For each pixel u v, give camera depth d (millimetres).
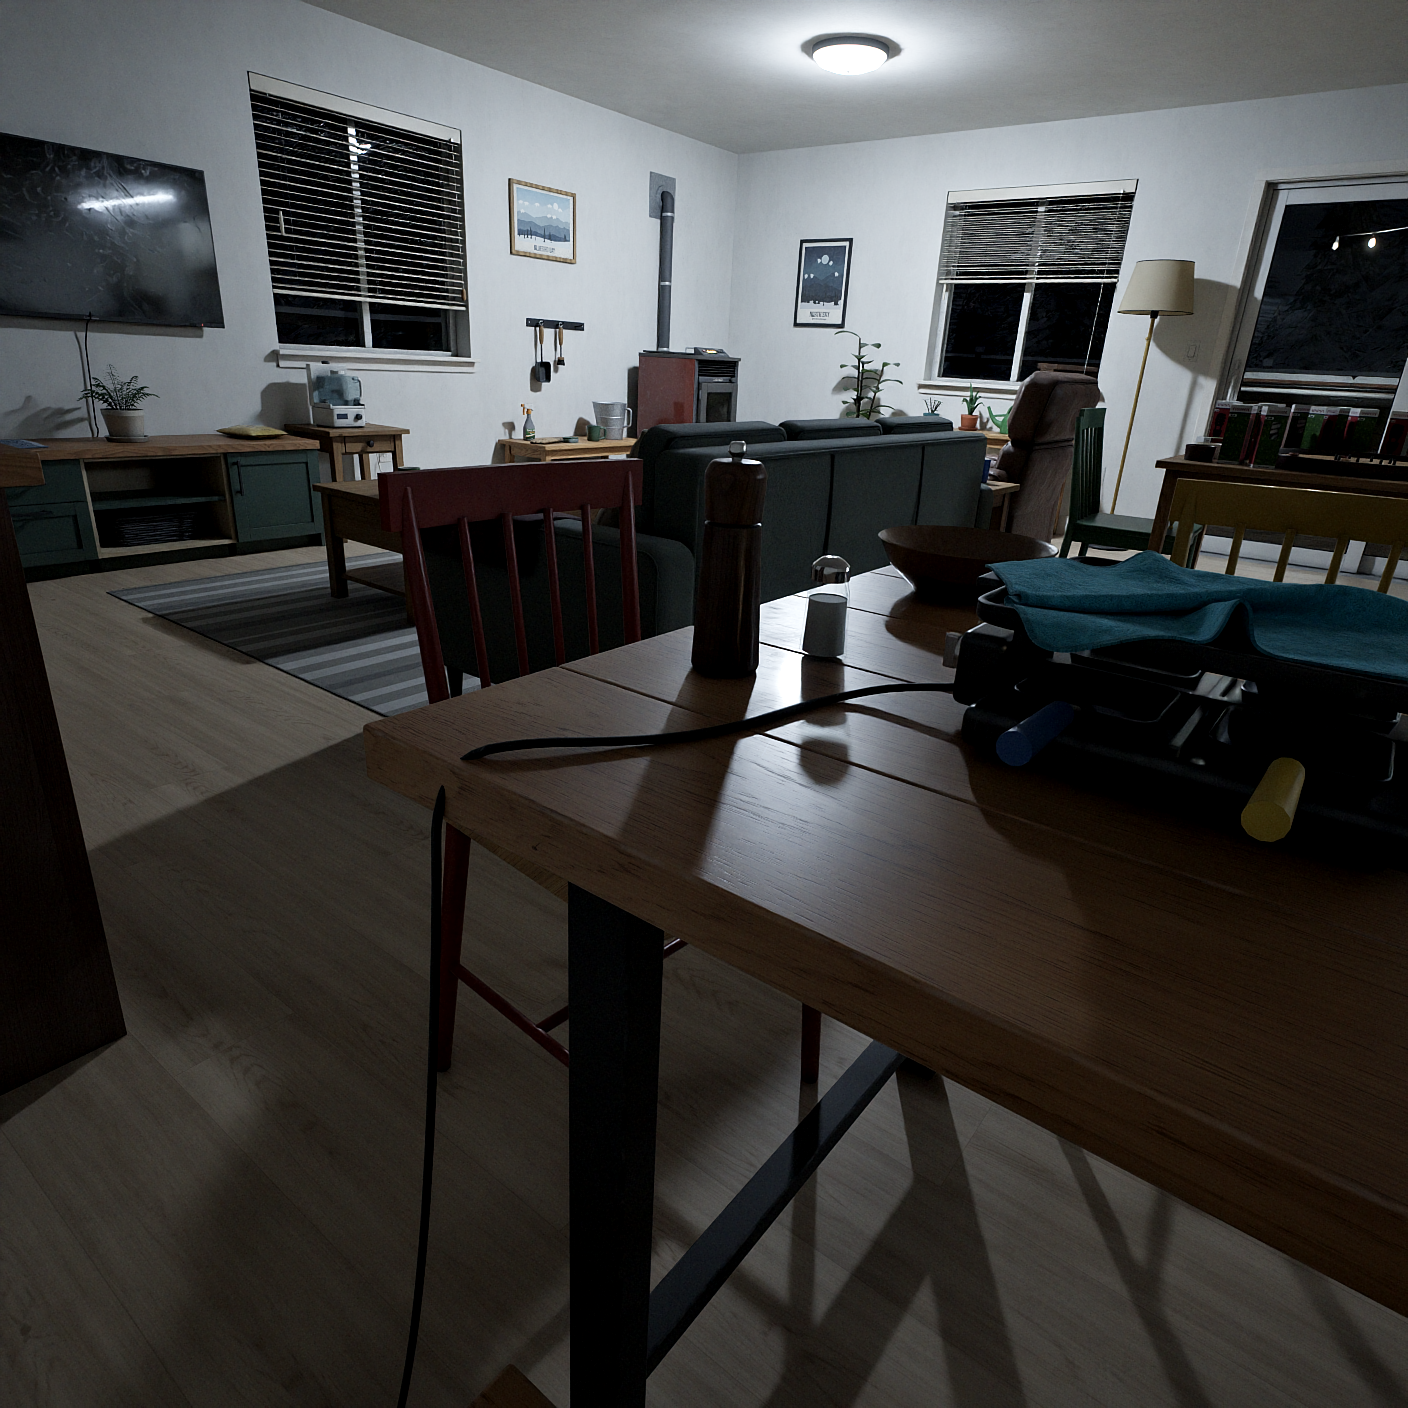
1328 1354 998
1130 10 3836
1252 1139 307
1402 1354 1002
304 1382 917
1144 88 4840
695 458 2005
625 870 470
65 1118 1206
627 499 1280
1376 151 4694
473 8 4208
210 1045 1340
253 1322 970
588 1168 713
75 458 3612
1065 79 4757
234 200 4237
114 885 1711
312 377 4566
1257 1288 1065
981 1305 1027
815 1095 1307
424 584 1059
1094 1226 1130
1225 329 5264
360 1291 1006
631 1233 720
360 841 1904
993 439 5932
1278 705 579
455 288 5283
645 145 6123
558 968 1546
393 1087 1282
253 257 4363
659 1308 872
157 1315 972
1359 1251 294
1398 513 1287
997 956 394
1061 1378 958
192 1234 1060
